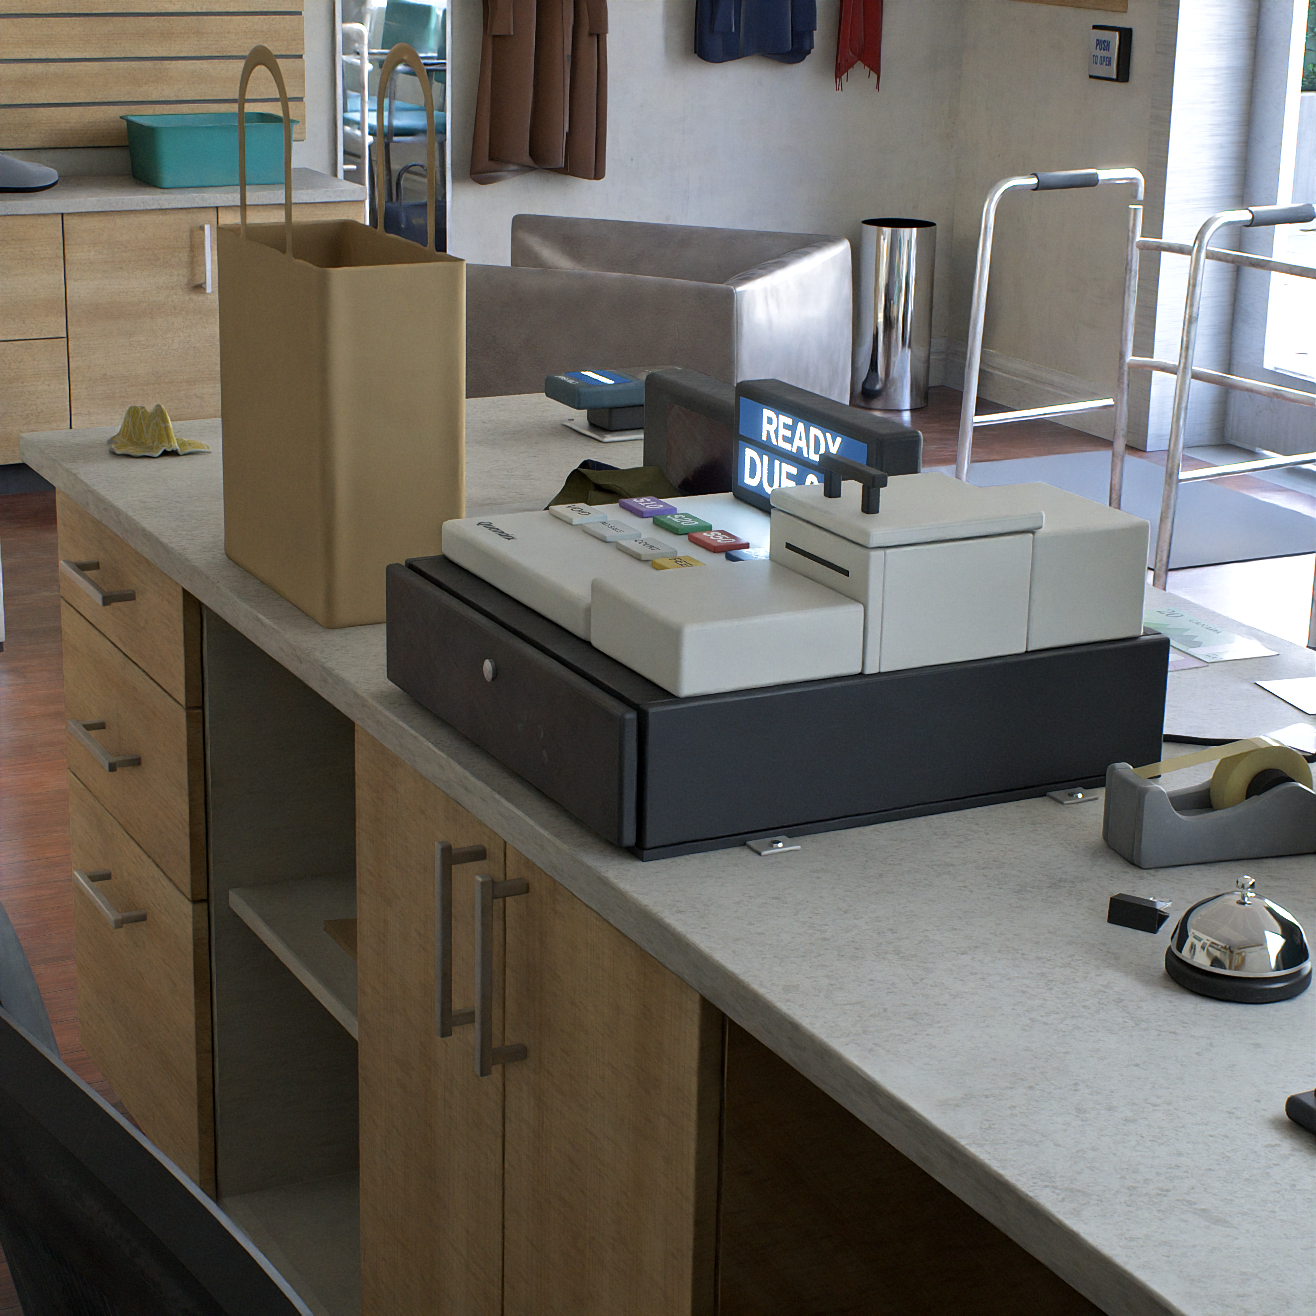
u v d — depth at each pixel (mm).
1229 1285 1267
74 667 2997
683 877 1749
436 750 1984
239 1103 2769
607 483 2572
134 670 2783
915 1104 1441
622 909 1728
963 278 7451
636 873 1754
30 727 4535
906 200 7376
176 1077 2815
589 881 1768
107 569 2831
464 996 2069
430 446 2271
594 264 5230
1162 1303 1254
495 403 3189
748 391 2127
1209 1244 1303
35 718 4581
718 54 6911
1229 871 1780
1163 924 1690
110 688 2874
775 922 1679
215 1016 2735
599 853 1787
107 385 6083
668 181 7033
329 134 6583
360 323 2214
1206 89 6583
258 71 6441
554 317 4652
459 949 2067
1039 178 5049
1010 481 6421
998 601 1855
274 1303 765
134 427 2918
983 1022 1543
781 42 6960
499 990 2005
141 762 2799
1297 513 6172
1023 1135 1409
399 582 2057
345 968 2515
